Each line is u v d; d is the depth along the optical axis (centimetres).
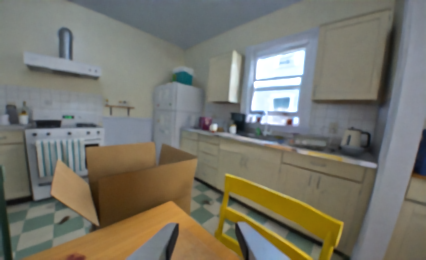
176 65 333.2
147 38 279.0
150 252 7.4
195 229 50.6
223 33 260.6
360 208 105.0
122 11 215.7
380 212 89.5
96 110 239.3
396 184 84.1
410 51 76.7
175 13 216.4
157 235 9.3
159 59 302.9
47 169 155.5
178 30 262.9
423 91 74.5
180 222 53.5
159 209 59.9
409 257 81.8
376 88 113.7
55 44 192.0
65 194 49.5
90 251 38.9
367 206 98.9
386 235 87.4
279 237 47.5
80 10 203.8
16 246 105.1
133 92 277.1
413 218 81.0
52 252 37.0
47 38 185.2
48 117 192.5
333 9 151.7
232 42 248.3
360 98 121.3
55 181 50.5
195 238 44.7
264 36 208.8
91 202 64.6
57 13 187.3
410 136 79.2
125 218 58.2
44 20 179.8
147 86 294.2
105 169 89.1
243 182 57.8
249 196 56.6
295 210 44.6
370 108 137.4
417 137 77.2
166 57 313.1
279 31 193.8
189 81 274.4
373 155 121.3
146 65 286.2
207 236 47.9
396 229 85.9
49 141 154.2
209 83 248.3
